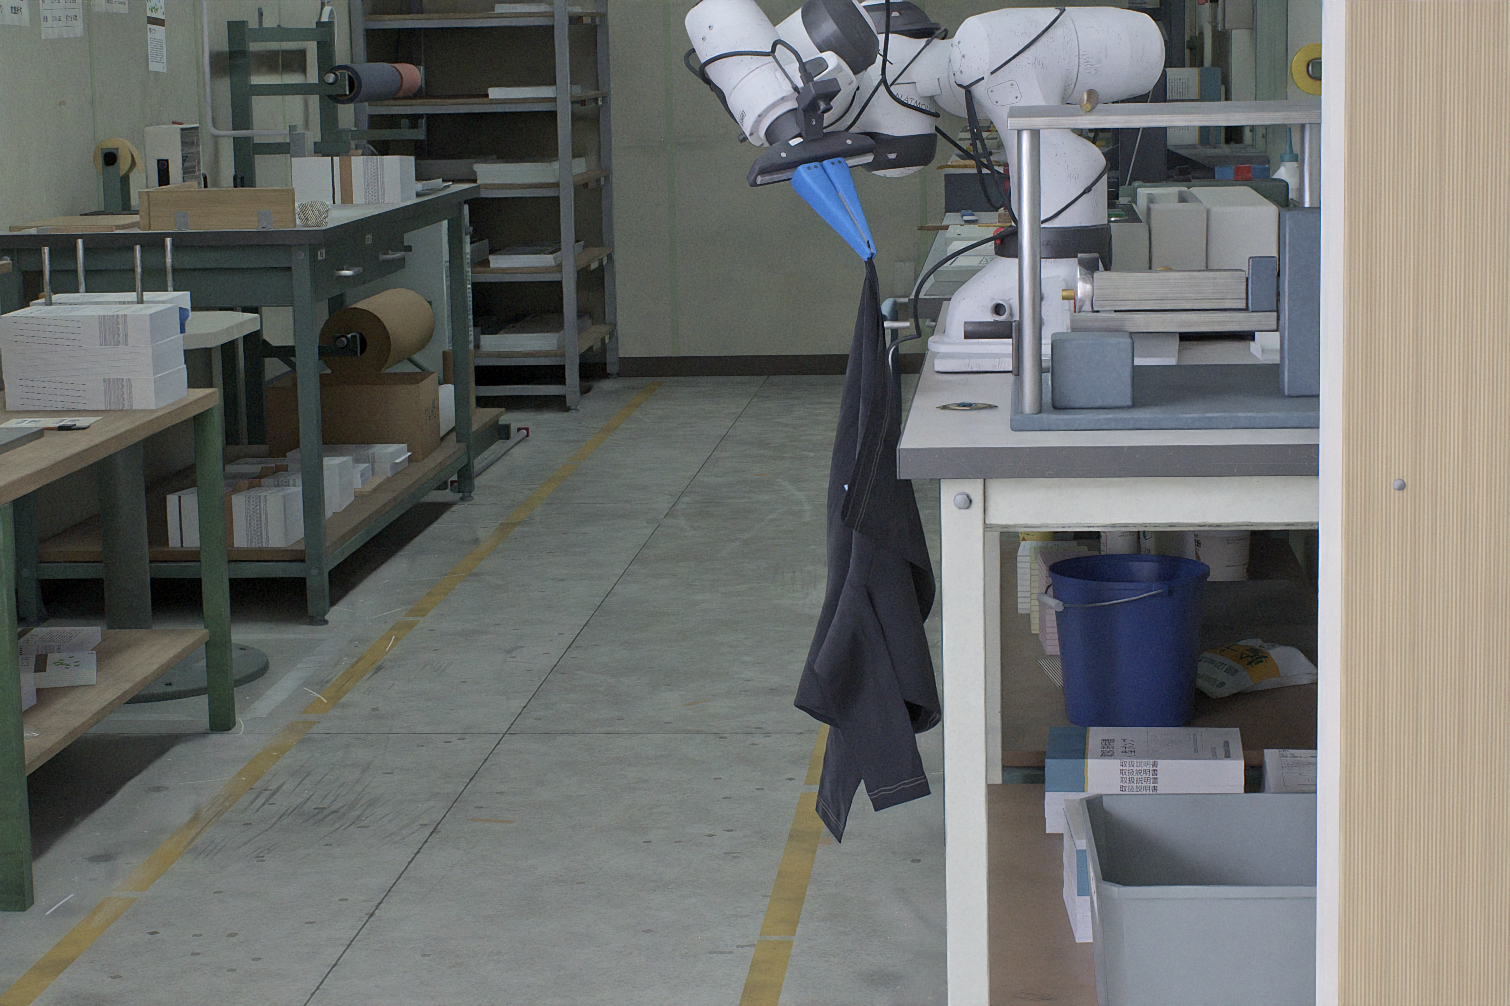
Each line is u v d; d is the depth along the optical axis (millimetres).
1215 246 3578
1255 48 7452
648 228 10739
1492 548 2146
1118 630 4500
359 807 4829
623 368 10823
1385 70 2101
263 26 8623
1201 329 2989
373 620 6386
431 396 7801
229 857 4549
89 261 6269
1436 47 2095
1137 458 2734
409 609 6501
